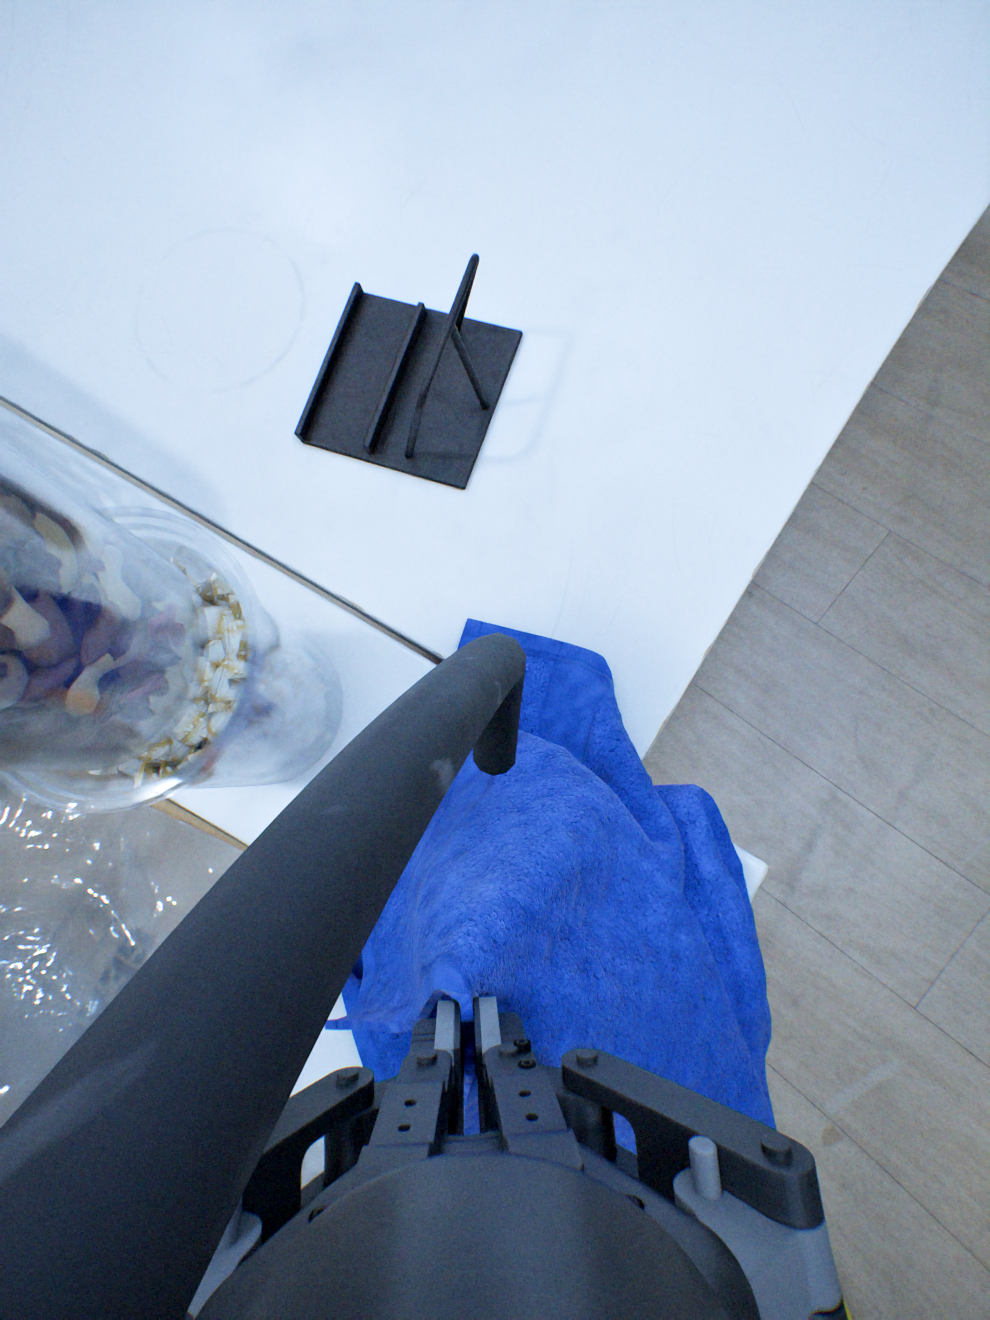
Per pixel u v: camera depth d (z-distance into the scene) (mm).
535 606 409
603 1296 82
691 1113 156
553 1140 135
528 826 292
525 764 335
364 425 441
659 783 1185
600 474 418
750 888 366
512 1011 244
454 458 428
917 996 1082
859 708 1165
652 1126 158
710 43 458
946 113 428
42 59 520
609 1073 174
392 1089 161
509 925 246
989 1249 1033
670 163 448
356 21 497
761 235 432
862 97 437
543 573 412
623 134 456
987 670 1151
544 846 280
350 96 489
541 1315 78
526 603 410
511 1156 100
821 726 1168
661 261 438
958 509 1202
